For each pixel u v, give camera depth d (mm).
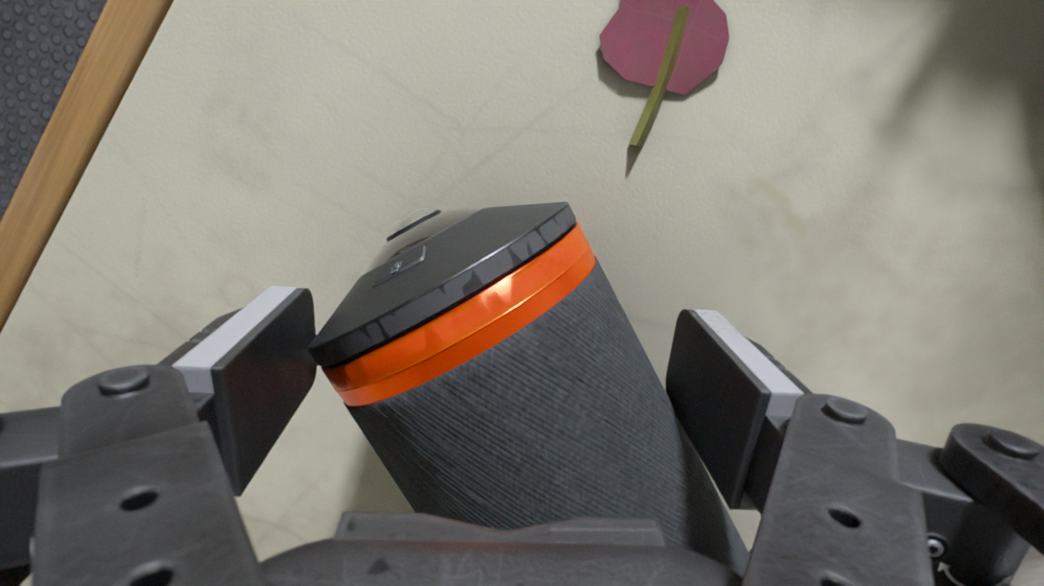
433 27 128
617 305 104
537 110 131
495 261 84
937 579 69
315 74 133
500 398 85
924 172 126
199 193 145
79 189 148
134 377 64
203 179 144
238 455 78
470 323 83
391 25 129
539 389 86
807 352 140
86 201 149
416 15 127
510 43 127
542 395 87
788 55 122
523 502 89
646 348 144
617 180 133
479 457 87
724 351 91
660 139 130
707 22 121
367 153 137
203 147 141
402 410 88
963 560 67
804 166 128
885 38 119
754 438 81
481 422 86
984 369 137
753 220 133
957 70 120
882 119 124
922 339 136
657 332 143
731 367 88
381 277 92
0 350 165
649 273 139
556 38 126
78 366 163
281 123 138
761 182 130
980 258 130
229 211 145
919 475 68
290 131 138
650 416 99
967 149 124
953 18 117
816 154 127
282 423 95
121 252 152
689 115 127
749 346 93
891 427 69
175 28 134
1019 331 133
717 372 93
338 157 138
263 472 167
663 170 131
